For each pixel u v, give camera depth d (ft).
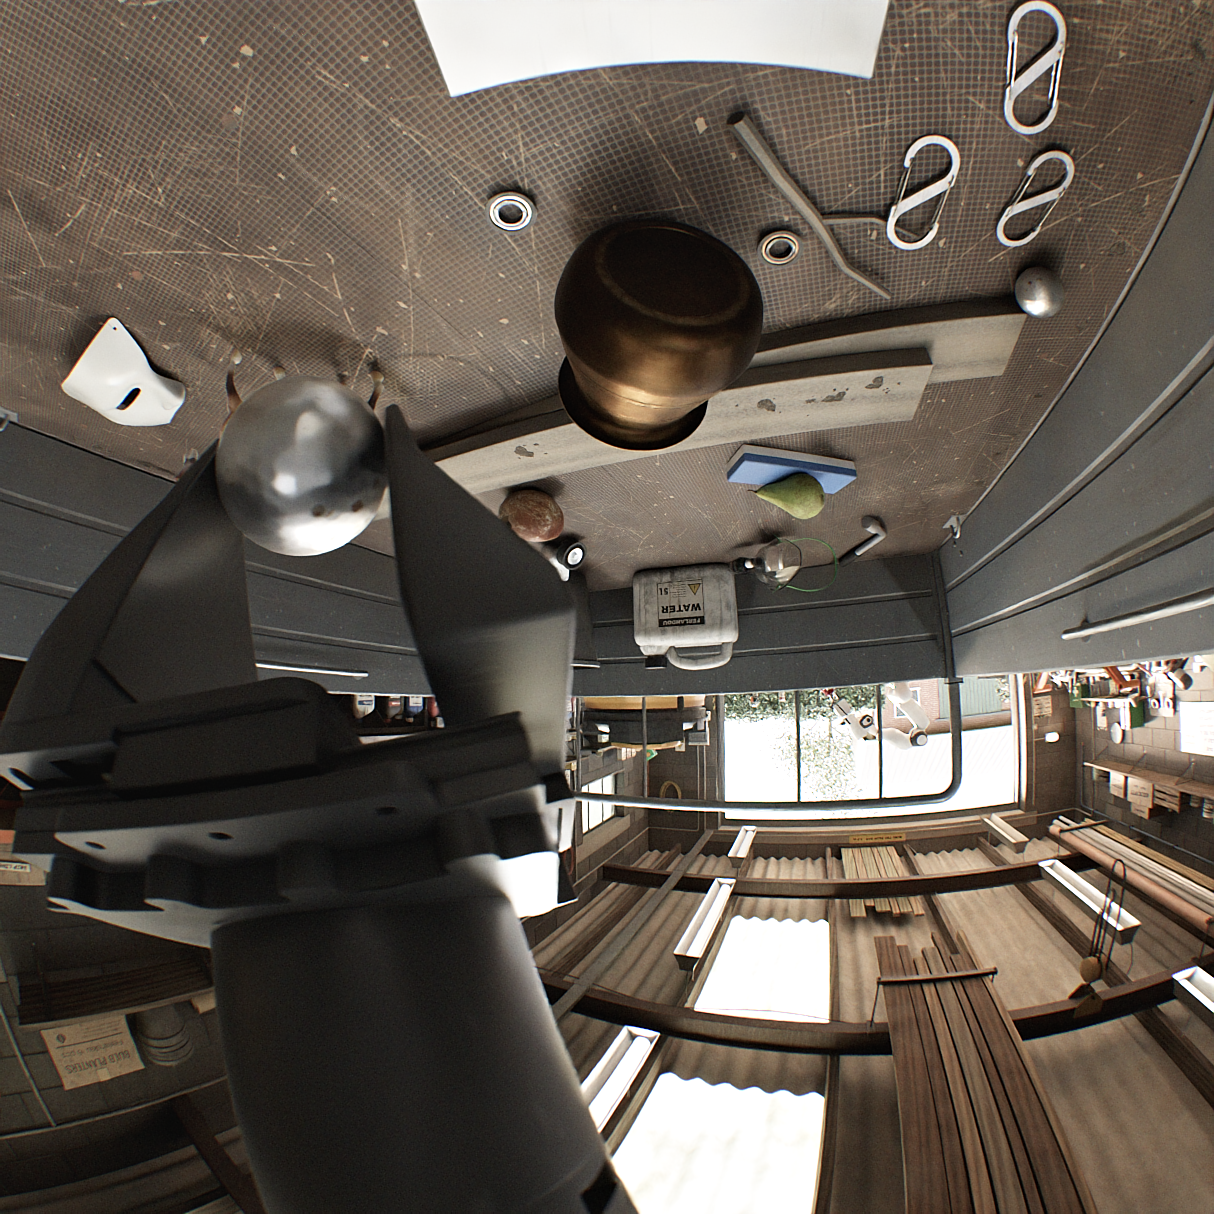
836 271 0.898
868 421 1.321
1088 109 0.266
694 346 0.714
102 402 0.855
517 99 0.521
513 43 0.395
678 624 3.501
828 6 0.292
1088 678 12.021
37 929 1.842
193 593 0.223
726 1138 4.143
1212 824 4.621
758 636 3.740
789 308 1.047
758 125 0.562
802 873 16.123
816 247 0.837
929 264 0.808
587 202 0.763
